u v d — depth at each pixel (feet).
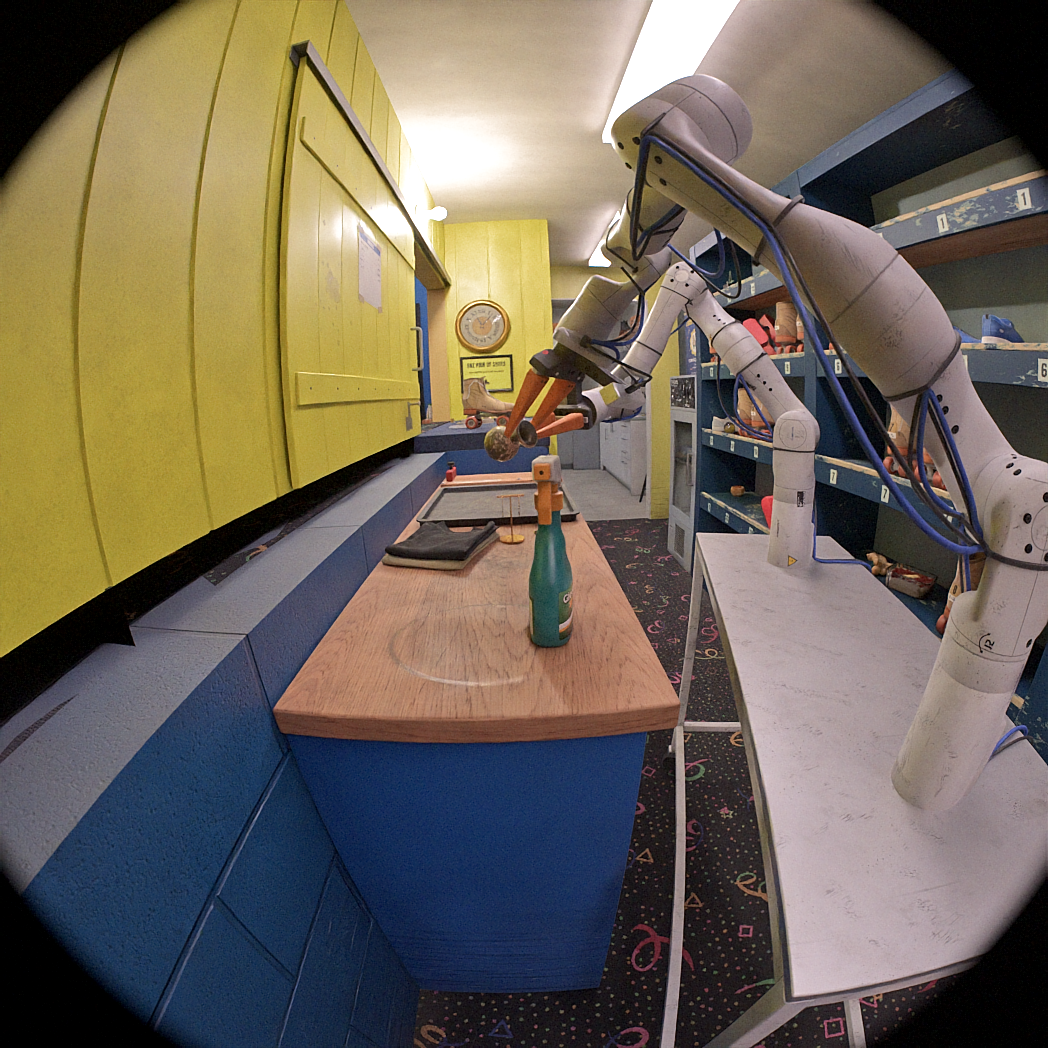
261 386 2.160
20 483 0.735
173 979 0.525
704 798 4.041
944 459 0.922
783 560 2.968
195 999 0.549
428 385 13.195
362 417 3.660
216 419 1.763
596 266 12.343
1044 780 0.757
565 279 12.444
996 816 0.750
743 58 2.838
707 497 8.755
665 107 0.806
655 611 8.344
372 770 1.514
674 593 9.039
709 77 0.774
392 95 3.737
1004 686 0.750
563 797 1.564
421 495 4.370
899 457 0.728
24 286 0.636
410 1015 1.877
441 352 9.270
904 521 4.728
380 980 1.670
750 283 5.987
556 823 1.607
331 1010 1.114
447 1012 2.028
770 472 8.403
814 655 1.902
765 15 2.084
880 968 0.512
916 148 2.612
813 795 1.129
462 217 8.184
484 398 6.444
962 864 0.669
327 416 2.913
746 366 2.887
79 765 0.636
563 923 1.867
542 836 1.630
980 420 0.831
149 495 1.326
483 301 8.876
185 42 0.840
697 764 4.546
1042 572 0.659
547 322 9.156
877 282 0.749
